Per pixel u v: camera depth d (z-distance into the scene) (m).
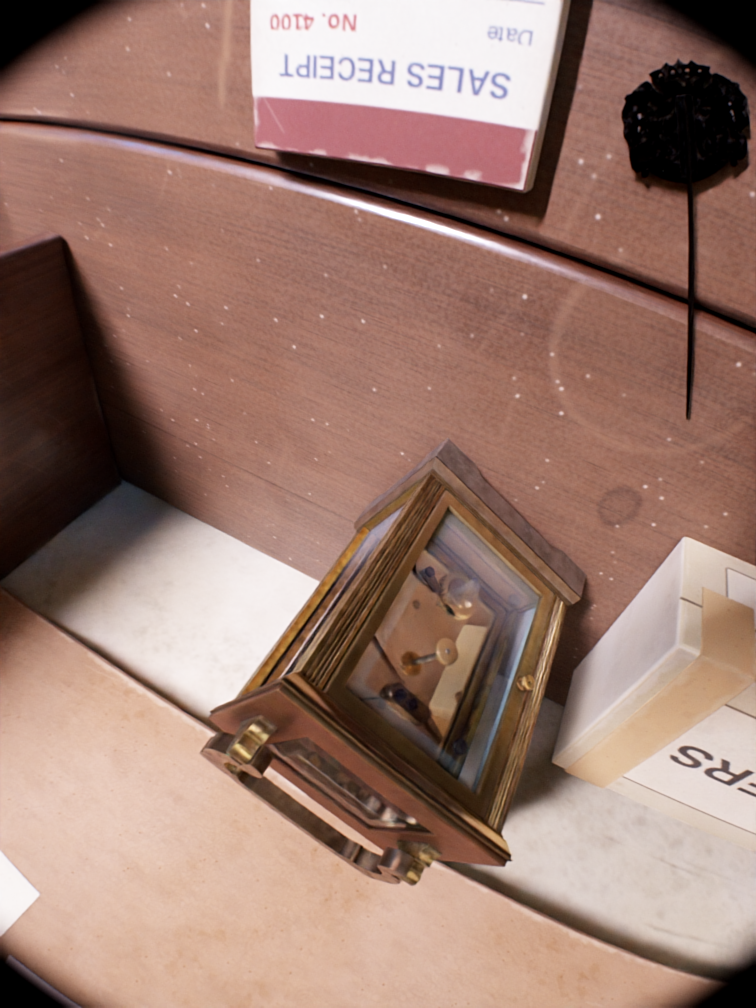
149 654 0.255
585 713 0.194
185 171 0.170
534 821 0.228
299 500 0.257
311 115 0.133
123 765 0.205
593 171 0.121
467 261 0.149
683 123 0.102
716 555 0.167
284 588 0.296
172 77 0.149
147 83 0.154
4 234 0.232
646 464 0.163
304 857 0.193
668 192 0.116
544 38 0.100
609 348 0.147
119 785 0.199
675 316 0.133
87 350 0.259
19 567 0.275
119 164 0.179
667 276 0.128
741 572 0.162
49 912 0.162
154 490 0.316
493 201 0.136
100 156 0.180
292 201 0.161
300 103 0.132
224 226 0.178
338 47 0.118
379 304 0.171
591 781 0.204
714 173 0.109
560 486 0.184
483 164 0.123
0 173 0.207
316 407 0.213
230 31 0.133
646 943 0.195
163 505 0.324
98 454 0.297
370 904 0.185
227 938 0.169
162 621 0.269
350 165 0.146
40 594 0.266
